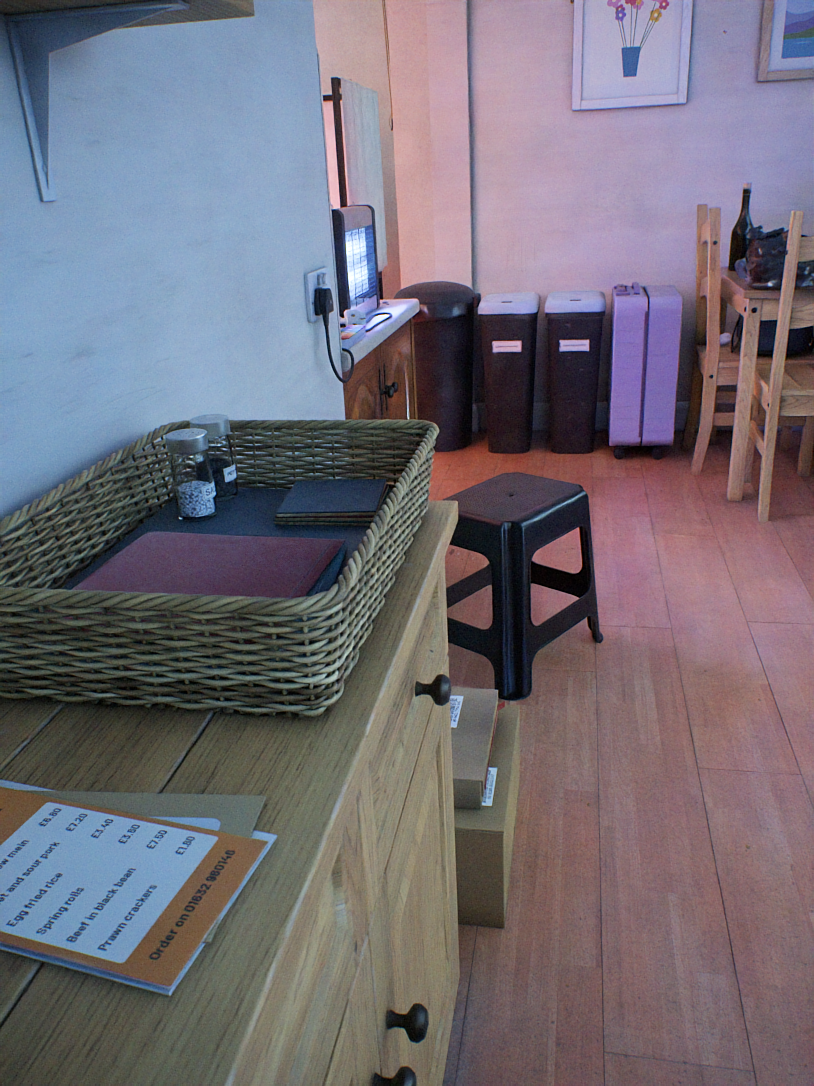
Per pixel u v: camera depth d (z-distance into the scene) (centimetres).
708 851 158.7
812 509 311.5
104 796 53.6
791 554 276.7
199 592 71.2
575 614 219.4
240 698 60.7
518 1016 129.5
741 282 313.8
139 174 100.3
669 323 348.5
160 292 106.1
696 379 373.6
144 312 102.3
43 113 80.1
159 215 105.3
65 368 86.9
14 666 63.0
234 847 48.6
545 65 367.1
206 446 88.8
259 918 44.6
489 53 369.1
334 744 58.1
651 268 389.8
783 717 195.7
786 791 172.8
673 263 387.3
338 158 399.5
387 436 97.0
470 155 385.6
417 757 88.3
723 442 391.9
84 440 90.6
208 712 62.4
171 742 59.2
